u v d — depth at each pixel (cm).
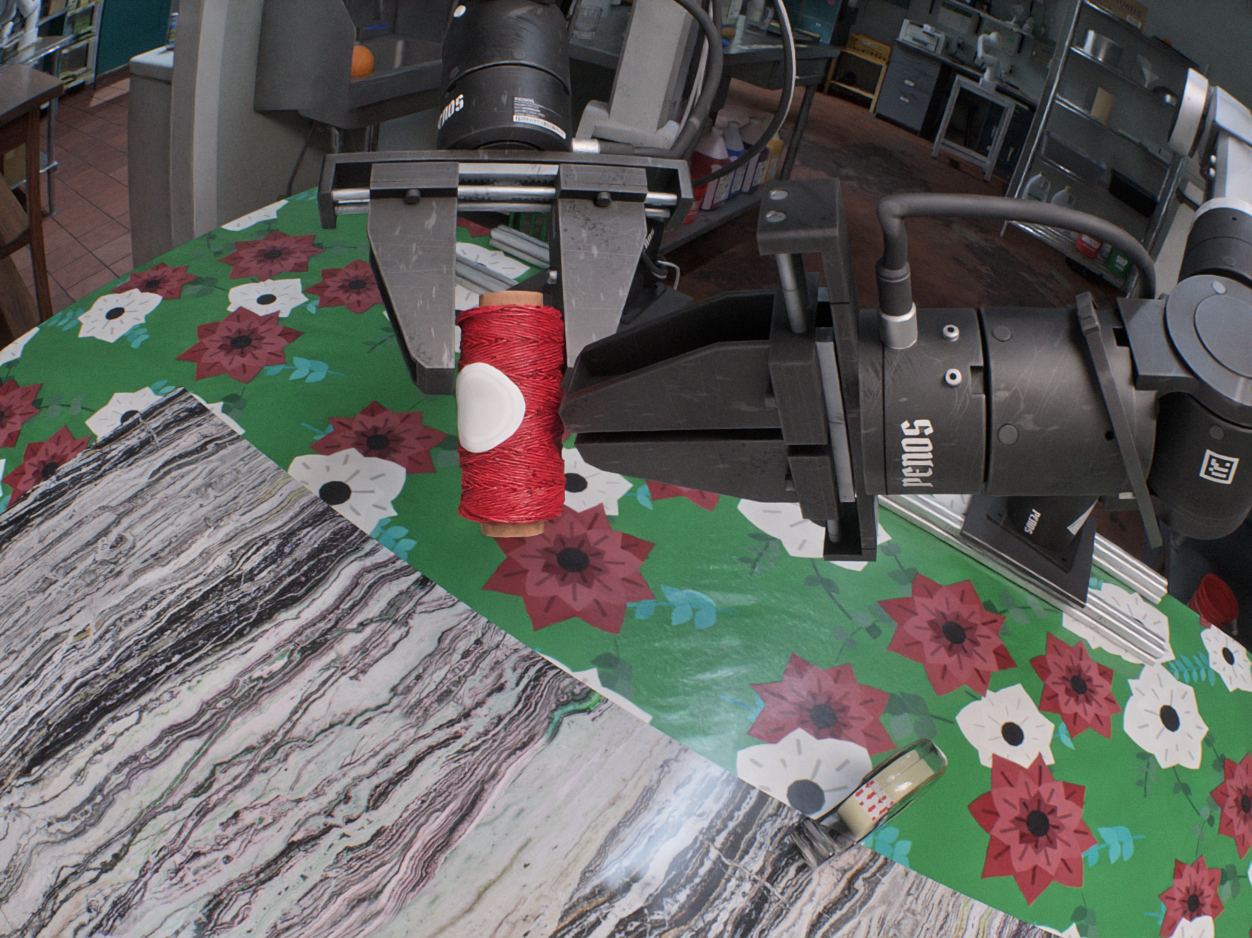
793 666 50.8
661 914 36.8
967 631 55.9
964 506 66.9
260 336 65.2
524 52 29.6
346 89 138.5
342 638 45.3
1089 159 386.1
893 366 21.5
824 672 50.9
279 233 79.4
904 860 41.1
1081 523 58.6
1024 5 484.6
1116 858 41.8
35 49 189.0
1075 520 57.8
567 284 28.9
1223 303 18.4
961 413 20.9
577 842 39.1
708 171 258.2
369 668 44.3
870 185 419.3
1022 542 60.6
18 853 26.9
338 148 177.5
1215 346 17.7
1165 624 60.8
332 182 27.7
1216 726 52.0
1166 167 361.5
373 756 40.2
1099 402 19.3
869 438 22.0
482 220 231.5
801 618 54.0
